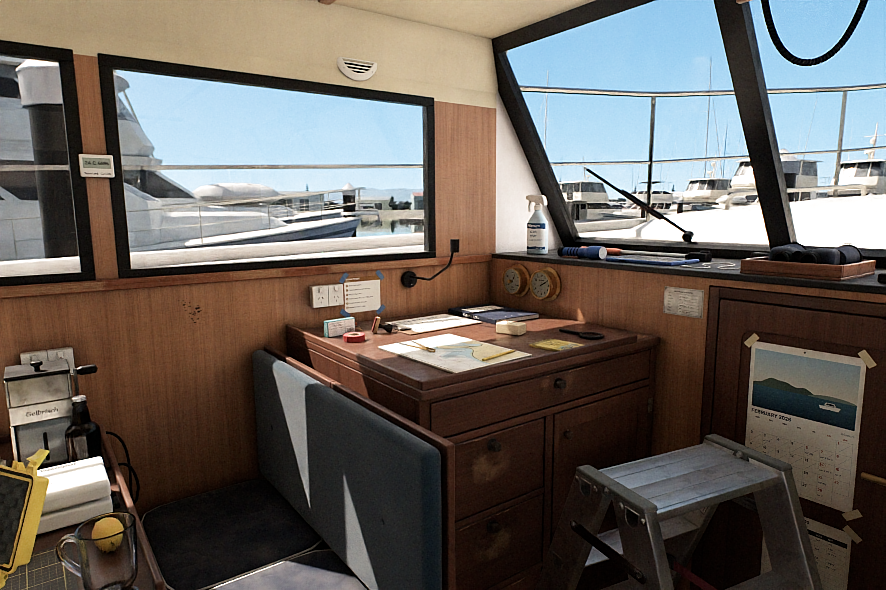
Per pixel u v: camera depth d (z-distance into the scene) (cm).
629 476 122.7
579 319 208.6
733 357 163.3
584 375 163.8
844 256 151.3
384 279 215.7
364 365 150.8
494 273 244.2
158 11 158.6
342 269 203.4
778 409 154.9
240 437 190.2
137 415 170.9
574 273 208.4
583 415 165.3
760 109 167.3
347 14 187.2
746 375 161.1
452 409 136.2
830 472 146.0
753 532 163.8
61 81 150.1
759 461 127.0
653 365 183.6
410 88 212.4
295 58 185.3
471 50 219.7
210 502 177.0
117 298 164.1
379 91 204.7
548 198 257.6
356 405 133.0
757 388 158.9
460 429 138.4
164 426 175.7
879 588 139.8
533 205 256.8
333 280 203.3
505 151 243.3
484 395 141.7
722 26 160.2
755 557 164.1
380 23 194.7
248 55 177.1
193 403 180.0
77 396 129.3
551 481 160.7
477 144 234.1
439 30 208.0
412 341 174.3
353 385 156.5
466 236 236.4
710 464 128.2
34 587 91.1
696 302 171.2
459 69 221.1
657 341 181.2
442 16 195.9
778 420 155.1
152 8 157.5
